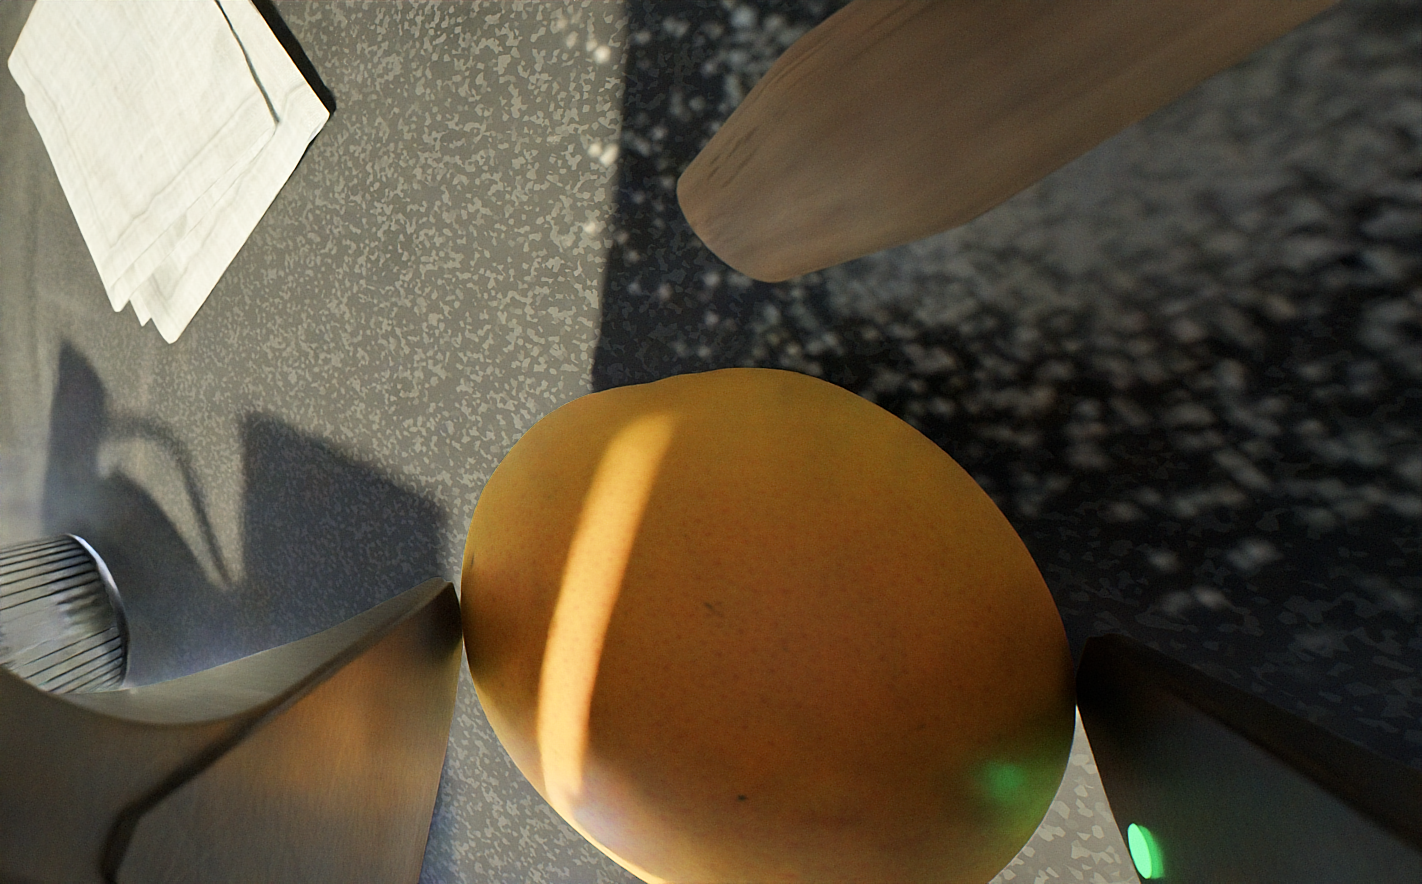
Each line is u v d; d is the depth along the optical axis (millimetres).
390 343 212
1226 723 77
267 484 261
